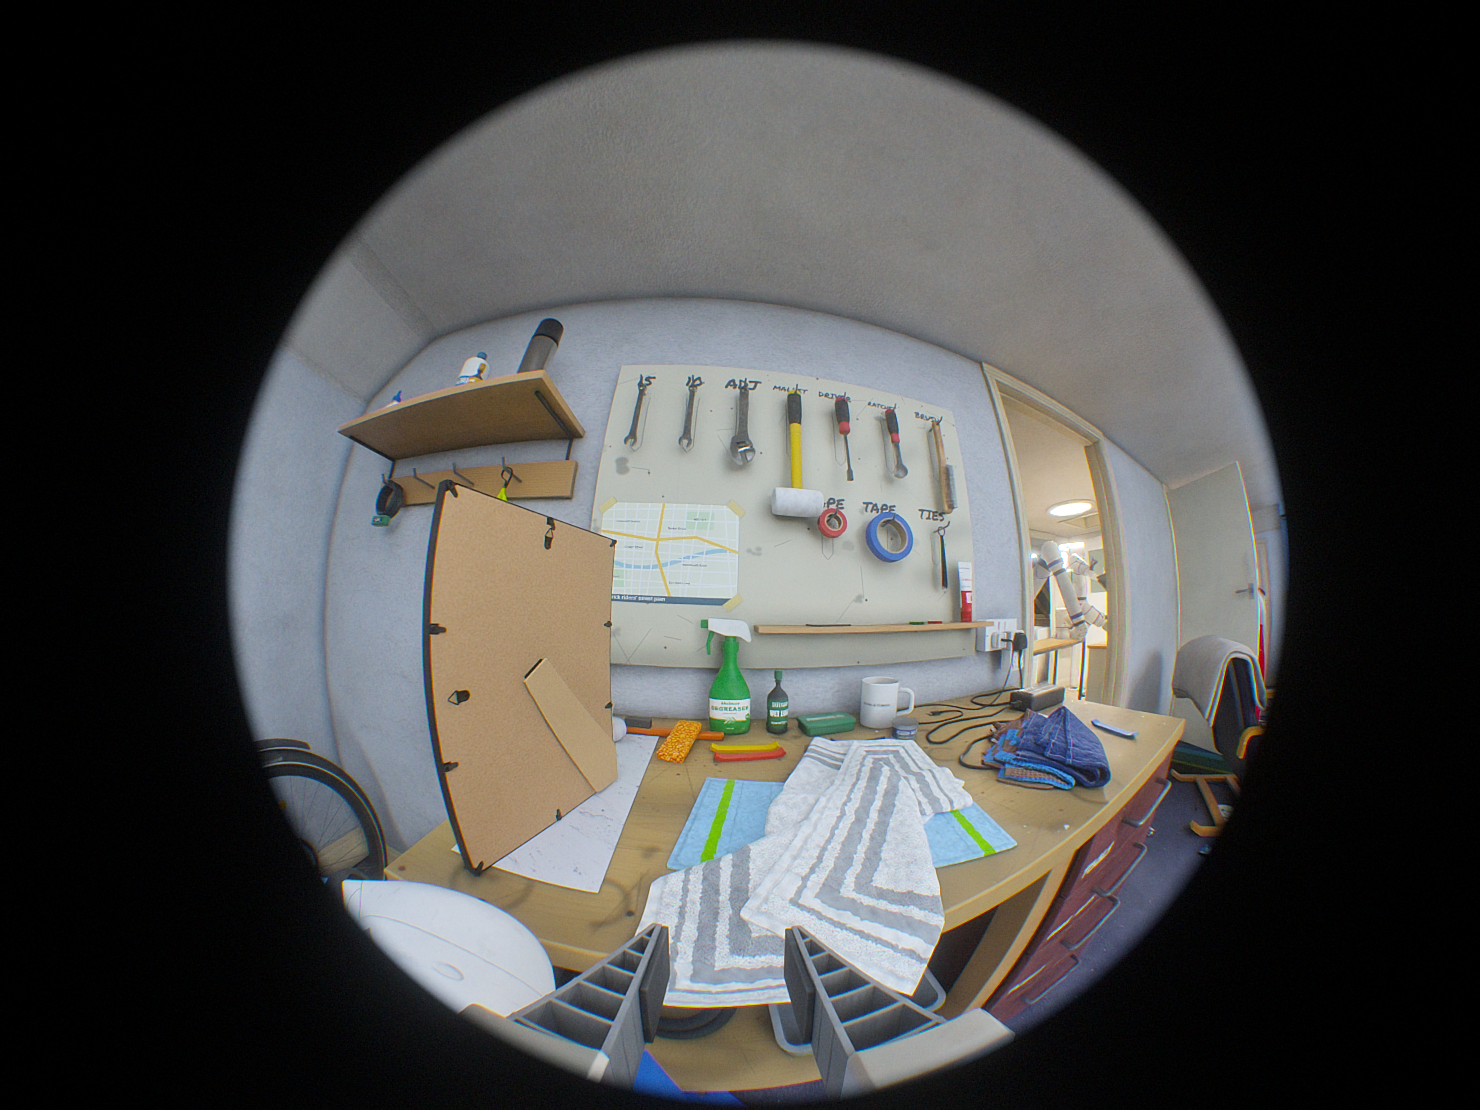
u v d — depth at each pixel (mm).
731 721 567
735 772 419
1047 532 3055
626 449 658
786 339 784
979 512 810
